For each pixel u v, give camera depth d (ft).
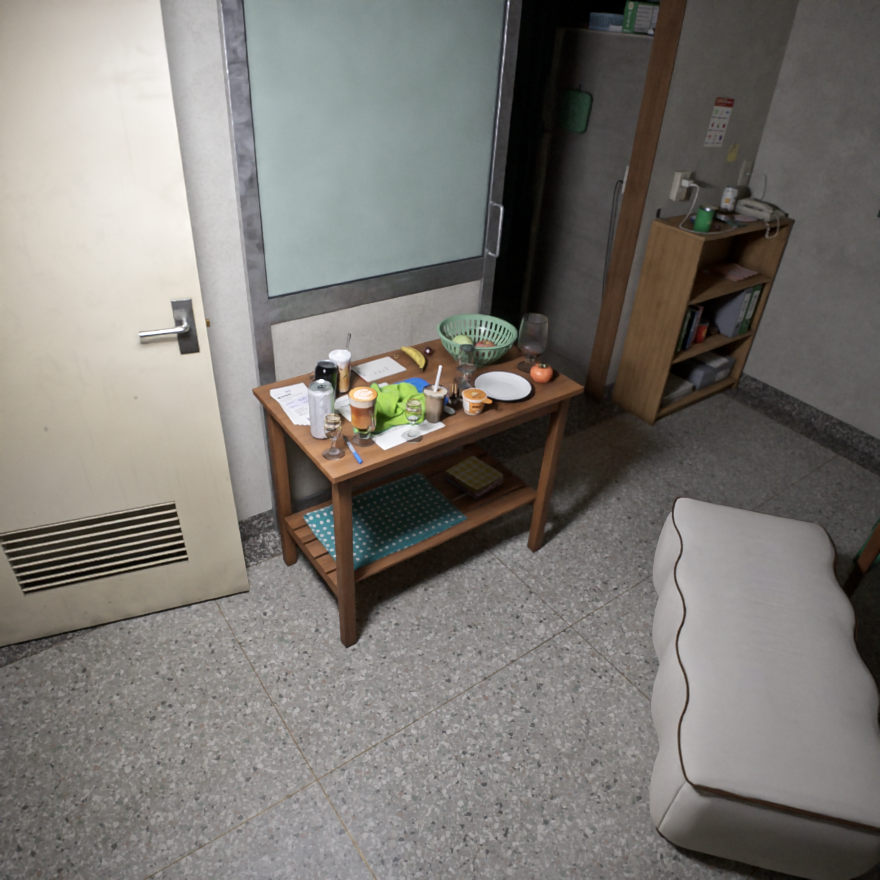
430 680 6.489
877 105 8.698
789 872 4.894
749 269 10.943
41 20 3.880
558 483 9.272
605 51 9.436
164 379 5.533
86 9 3.938
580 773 5.751
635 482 9.385
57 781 5.394
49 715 5.897
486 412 6.251
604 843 5.249
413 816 5.368
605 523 8.608
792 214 10.172
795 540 6.654
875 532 6.812
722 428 10.740
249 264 6.095
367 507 7.390
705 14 8.112
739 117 9.587
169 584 6.793
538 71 13.815
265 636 6.819
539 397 6.541
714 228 9.184
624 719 6.222
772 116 9.932
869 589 7.808
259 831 5.190
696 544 6.597
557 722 6.167
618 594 7.573
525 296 12.564
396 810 5.403
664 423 10.769
